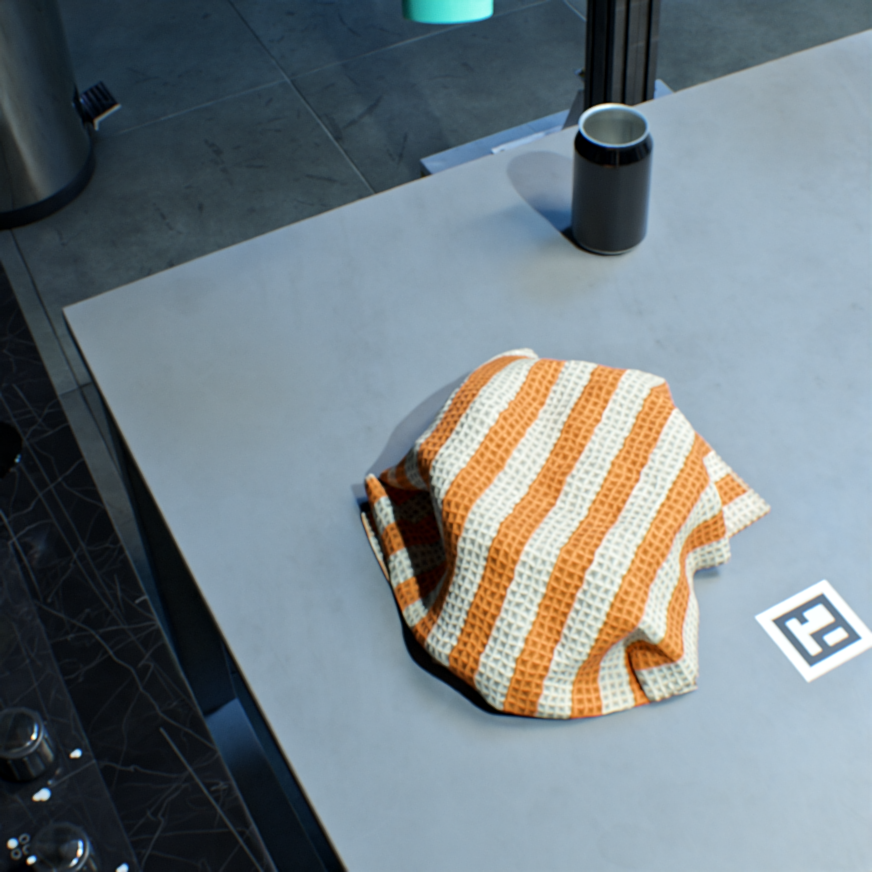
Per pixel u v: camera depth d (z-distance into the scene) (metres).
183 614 1.531
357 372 1.204
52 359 2.363
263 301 1.263
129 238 2.554
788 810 0.933
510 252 1.294
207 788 0.869
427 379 1.196
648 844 0.922
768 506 1.096
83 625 0.949
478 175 1.366
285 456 1.147
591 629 0.960
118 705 0.908
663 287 1.260
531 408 1.059
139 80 2.873
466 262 1.287
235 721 1.655
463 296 1.259
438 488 1.012
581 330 1.228
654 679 0.985
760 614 1.035
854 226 1.307
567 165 1.373
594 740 0.974
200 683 1.625
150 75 2.883
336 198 2.605
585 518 0.999
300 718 0.992
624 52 1.681
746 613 1.037
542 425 1.052
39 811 0.851
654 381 1.098
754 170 1.362
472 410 1.037
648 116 1.420
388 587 1.062
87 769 0.869
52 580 0.974
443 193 1.350
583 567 0.968
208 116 2.782
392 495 1.109
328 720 0.990
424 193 1.351
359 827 0.937
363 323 1.241
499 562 0.977
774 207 1.326
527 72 2.842
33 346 1.122
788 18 2.956
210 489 1.127
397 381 1.196
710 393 1.177
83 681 0.921
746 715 0.982
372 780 0.959
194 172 2.669
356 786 0.956
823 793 0.940
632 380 1.070
